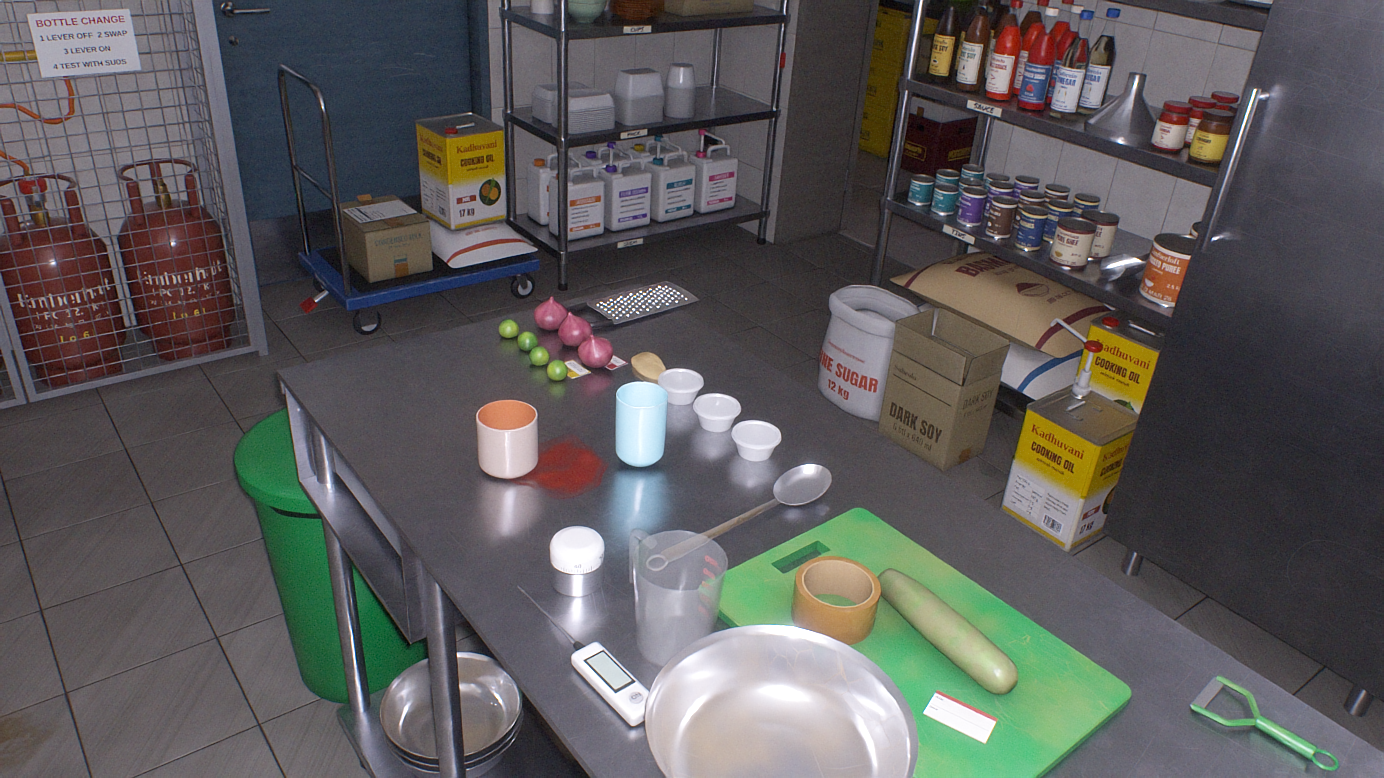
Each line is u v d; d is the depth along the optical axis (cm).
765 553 123.4
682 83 397.3
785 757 96.5
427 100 389.7
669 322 180.1
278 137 362.0
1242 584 232.8
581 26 357.0
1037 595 122.1
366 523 157.3
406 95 383.8
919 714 102.6
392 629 206.4
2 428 292.5
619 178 402.8
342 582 175.7
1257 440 221.3
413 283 356.2
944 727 101.4
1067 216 298.0
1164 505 243.7
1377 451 202.2
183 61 321.8
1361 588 211.6
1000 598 121.2
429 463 137.8
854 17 422.2
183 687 214.2
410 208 364.6
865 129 587.3
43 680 213.2
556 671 106.5
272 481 183.1
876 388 319.1
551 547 115.5
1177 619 253.6
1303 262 204.3
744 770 94.9
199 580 243.0
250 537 257.9
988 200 316.3
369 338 354.4
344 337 353.9
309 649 206.0
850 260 445.5
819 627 109.8
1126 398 281.5
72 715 206.1
